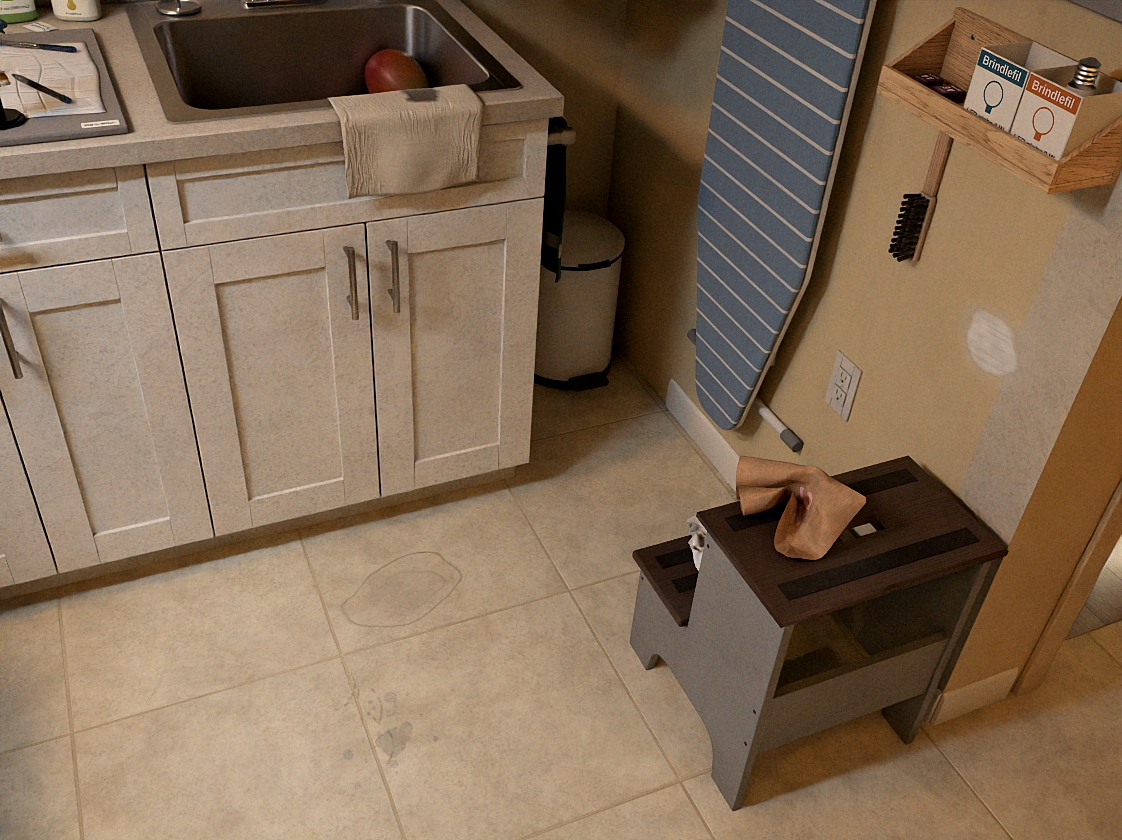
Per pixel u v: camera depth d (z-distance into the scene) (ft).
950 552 5.195
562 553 7.228
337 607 6.736
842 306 6.265
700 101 7.234
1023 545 5.482
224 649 6.426
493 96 5.685
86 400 5.806
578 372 8.611
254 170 5.399
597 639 6.664
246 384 6.156
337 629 6.597
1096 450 5.207
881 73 5.023
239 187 5.446
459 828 5.604
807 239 6.018
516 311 6.604
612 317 8.540
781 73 5.921
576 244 8.042
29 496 5.984
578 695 6.316
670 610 5.865
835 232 6.184
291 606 6.720
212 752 5.872
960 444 5.591
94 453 6.020
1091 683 6.628
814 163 5.814
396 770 5.851
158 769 5.771
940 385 5.638
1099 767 6.149
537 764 5.933
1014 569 5.599
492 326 6.631
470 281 6.364
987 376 5.315
